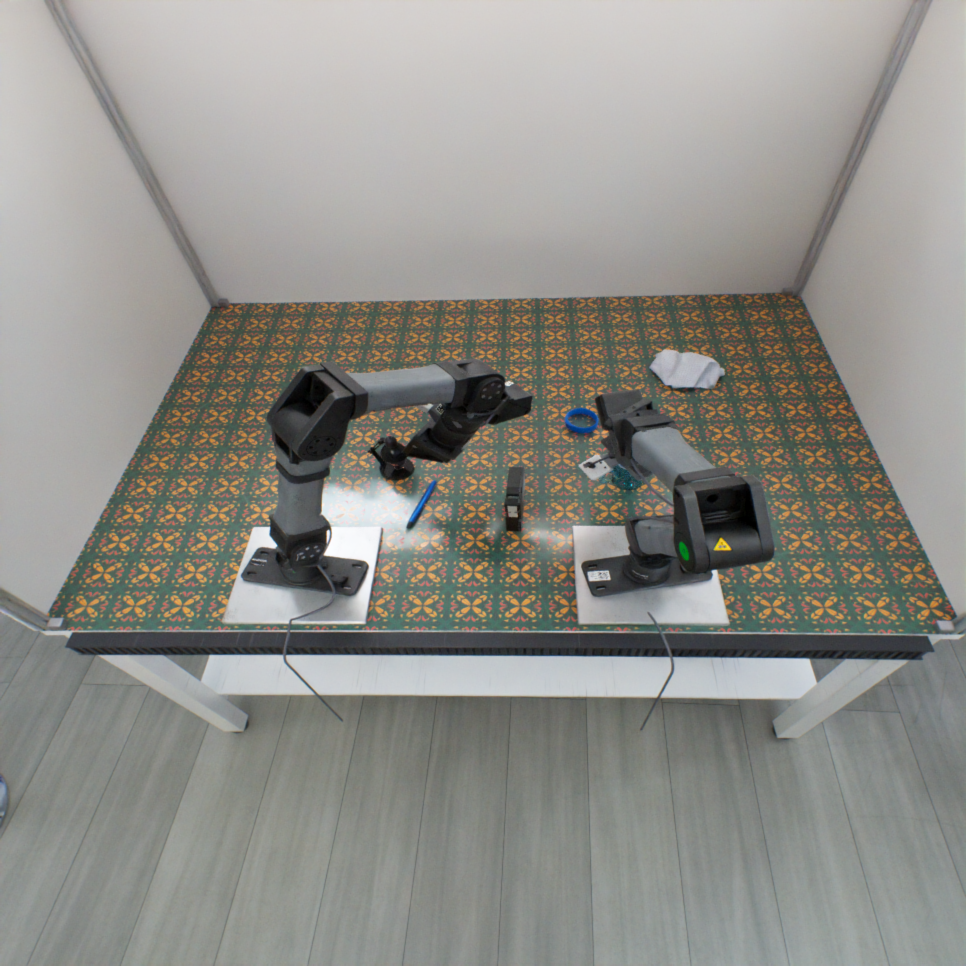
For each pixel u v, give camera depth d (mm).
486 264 1632
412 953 1457
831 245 1510
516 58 1246
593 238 1565
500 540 1213
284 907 1521
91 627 1127
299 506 989
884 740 1711
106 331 1314
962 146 1064
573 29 1205
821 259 1561
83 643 1111
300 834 1616
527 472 1321
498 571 1169
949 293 1092
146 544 1238
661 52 1234
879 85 1271
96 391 1280
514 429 1402
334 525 1251
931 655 1856
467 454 1359
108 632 1123
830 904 1488
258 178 1456
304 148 1397
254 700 1841
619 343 1581
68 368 1205
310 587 1140
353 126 1357
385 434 1407
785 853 1554
